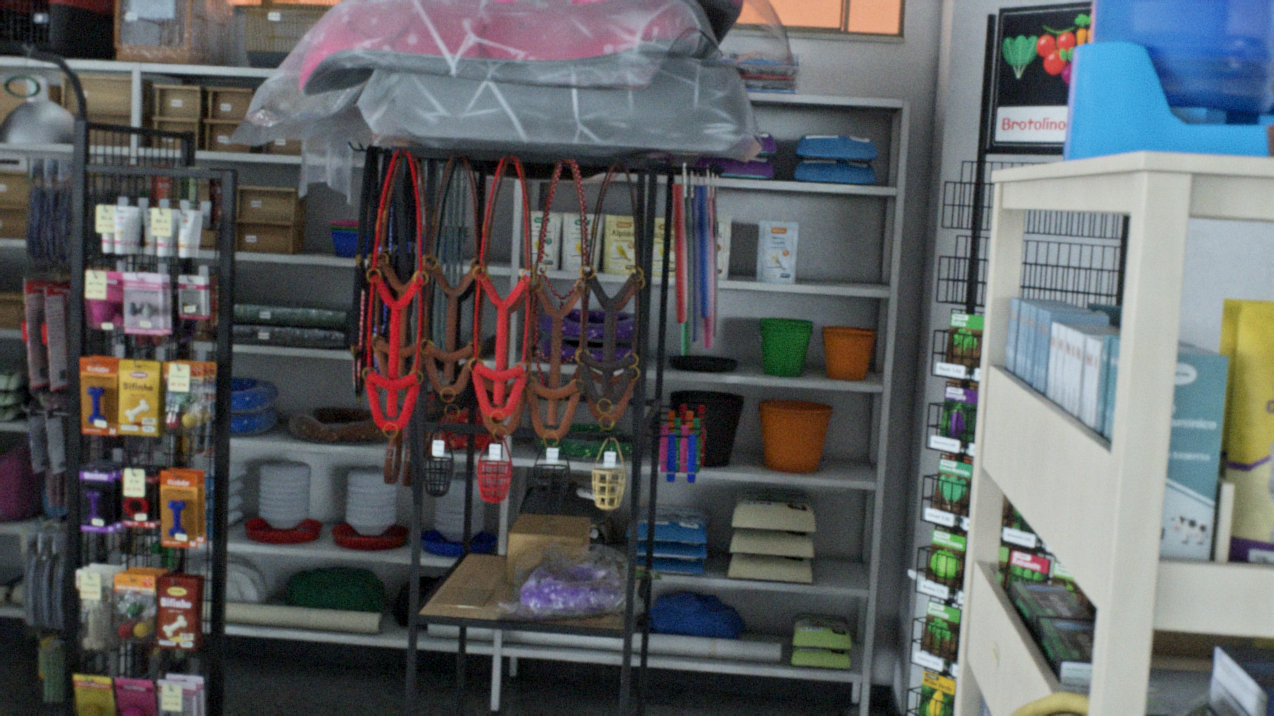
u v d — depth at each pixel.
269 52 5.200
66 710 3.795
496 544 5.527
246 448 5.719
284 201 5.247
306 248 5.630
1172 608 1.718
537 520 4.350
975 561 2.778
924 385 5.201
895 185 5.438
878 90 5.412
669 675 5.658
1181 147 2.131
